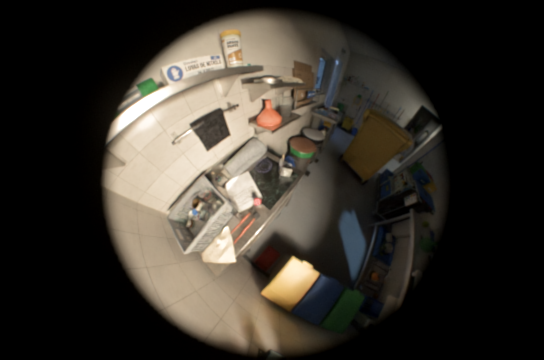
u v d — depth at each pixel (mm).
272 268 1031
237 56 222
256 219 577
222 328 135
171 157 384
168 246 307
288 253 1034
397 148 788
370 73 1212
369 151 1245
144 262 134
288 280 558
